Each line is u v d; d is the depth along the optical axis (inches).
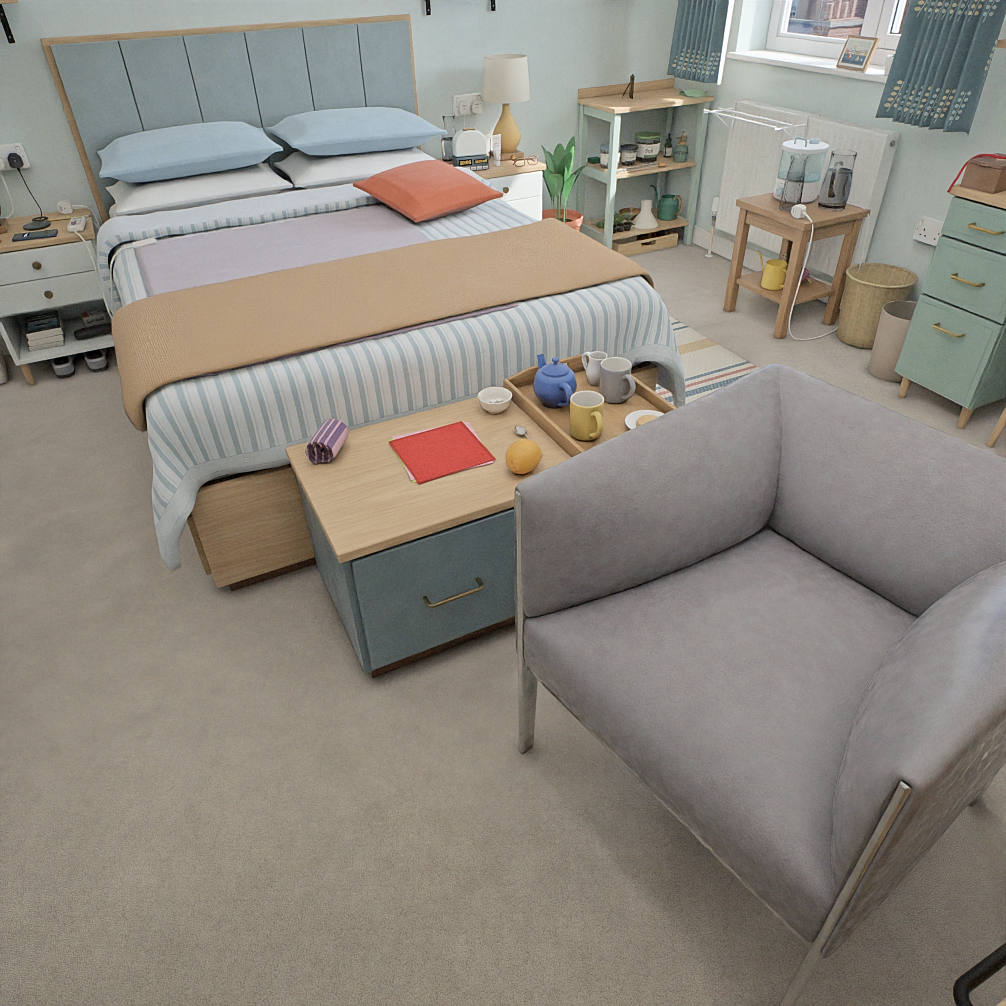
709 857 56.34
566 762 63.07
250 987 50.03
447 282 83.23
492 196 107.44
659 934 52.10
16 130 113.16
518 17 136.90
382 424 73.65
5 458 102.68
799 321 132.43
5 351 128.22
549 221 100.15
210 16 116.34
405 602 64.47
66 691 70.29
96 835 58.83
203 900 54.65
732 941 51.63
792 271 119.82
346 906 54.08
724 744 43.20
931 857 55.96
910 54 105.54
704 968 50.33
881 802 31.78
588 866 56.00
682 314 135.98
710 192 157.74
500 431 72.12
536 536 48.34
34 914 54.13
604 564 50.56
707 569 54.12
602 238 157.16
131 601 79.73
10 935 53.02
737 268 131.20
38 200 119.11
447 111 140.21
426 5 128.53
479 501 63.27
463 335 75.68
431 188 103.50
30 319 121.87
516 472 65.04
